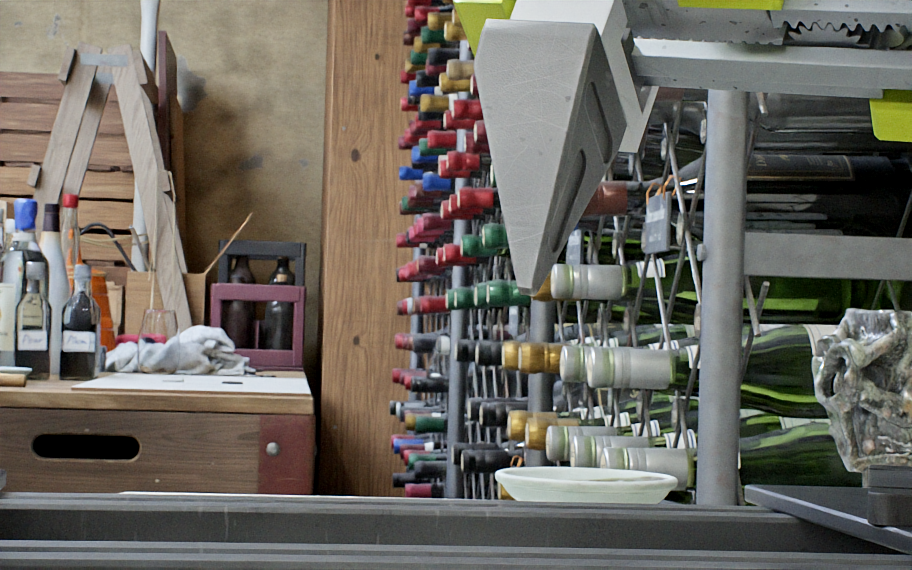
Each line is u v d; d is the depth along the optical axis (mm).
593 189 407
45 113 4577
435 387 3298
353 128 4099
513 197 390
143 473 2567
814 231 1543
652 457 1327
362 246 4097
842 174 1537
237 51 4979
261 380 3168
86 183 4588
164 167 4367
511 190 391
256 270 4975
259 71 4984
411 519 587
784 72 411
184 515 577
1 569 440
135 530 575
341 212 4094
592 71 399
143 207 4054
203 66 4972
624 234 1691
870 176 1539
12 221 3537
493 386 2709
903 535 514
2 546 465
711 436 1201
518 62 401
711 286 1205
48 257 3364
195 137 4967
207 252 4965
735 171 1203
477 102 2745
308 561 451
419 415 3372
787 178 1532
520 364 1826
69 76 4045
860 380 975
